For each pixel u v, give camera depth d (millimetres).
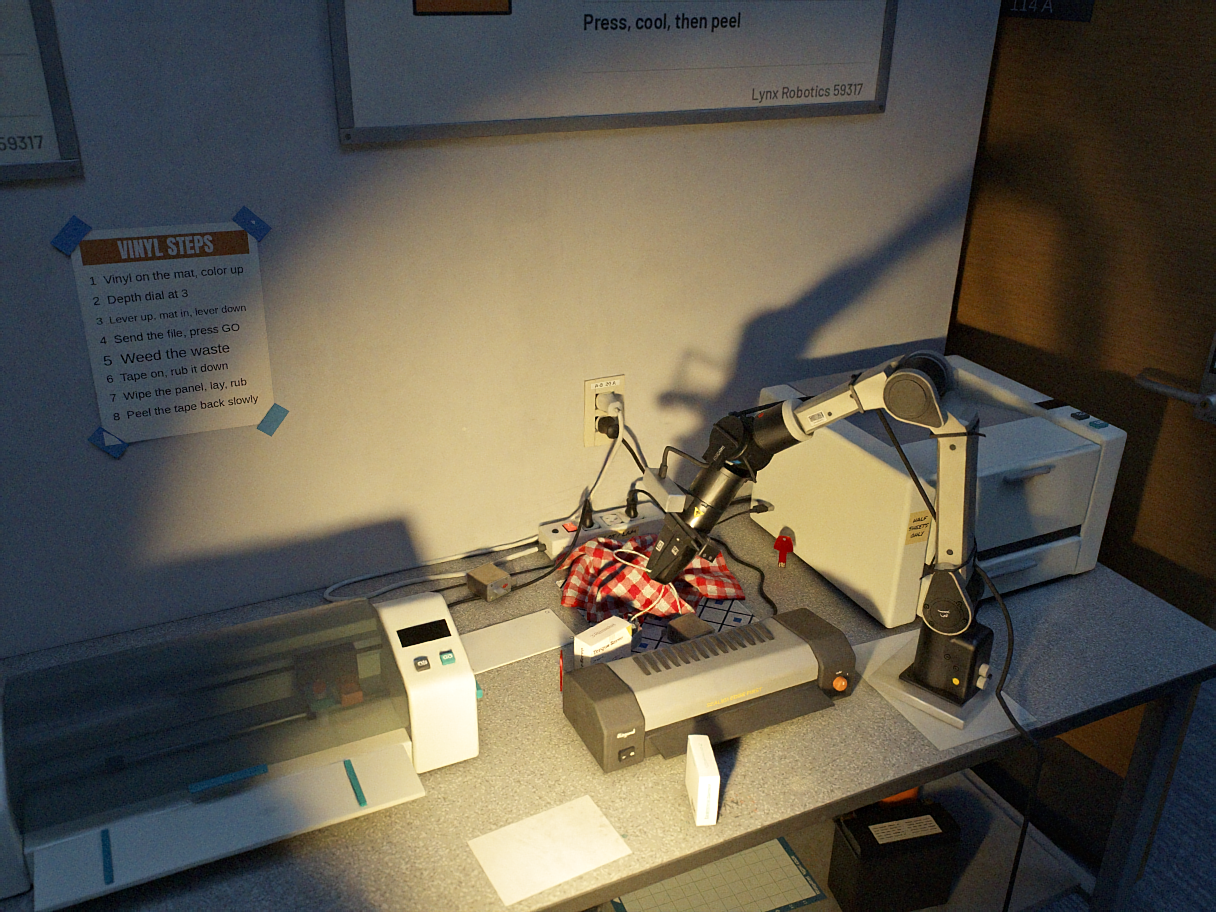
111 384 1396
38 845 1109
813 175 1739
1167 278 1744
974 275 2036
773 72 1627
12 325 1321
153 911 1098
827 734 1359
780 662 1368
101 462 1431
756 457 1436
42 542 1439
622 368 1727
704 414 1835
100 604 1507
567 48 1476
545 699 1411
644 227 1643
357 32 1353
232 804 1164
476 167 1493
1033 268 1933
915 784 1308
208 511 1522
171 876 1139
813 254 1801
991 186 1962
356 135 1396
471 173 1493
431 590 1642
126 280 1355
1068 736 2116
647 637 1538
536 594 1637
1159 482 1838
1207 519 1786
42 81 1230
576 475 1770
